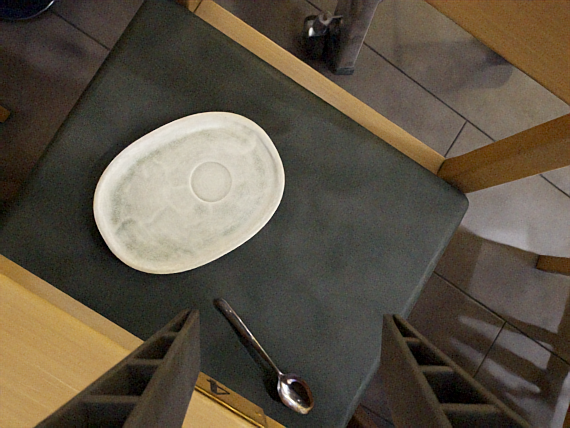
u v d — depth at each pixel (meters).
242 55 0.468
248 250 0.466
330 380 0.478
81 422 0.080
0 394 0.193
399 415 0.101
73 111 0.443
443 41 0.983
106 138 0.445
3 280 0.194
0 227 0.430
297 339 0.473
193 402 0.206
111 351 0.200
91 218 0.442
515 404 1.001
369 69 0.956
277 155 0.459
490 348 0.993
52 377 0.196
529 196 1.012
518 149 0.414
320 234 0.478
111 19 0.874
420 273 0.495
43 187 0.435
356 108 0.527
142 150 0.441
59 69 0.858
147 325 0.449
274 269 0.470
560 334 1.021
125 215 0.439
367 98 0.954
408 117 0.968
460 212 0.505
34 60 0.851
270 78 0.471
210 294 0.459
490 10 0.259
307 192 0.476
